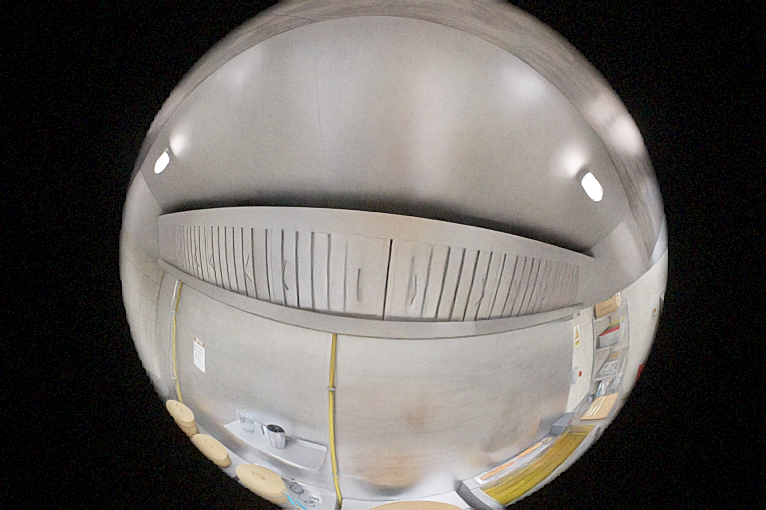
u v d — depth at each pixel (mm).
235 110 227
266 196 594
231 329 600
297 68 193
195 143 233
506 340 790
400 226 584
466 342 773
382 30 133
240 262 564
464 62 191
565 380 618
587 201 435
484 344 773
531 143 338
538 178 444
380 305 640
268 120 308
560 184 428
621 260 415
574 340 792
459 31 111
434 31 126
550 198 507
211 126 222
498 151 401
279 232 561
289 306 618
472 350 754
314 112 324
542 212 590
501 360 731
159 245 422
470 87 250
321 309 630
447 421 557
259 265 575
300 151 433
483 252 638
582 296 804
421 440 496
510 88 215
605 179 276
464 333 642
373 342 730
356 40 154
